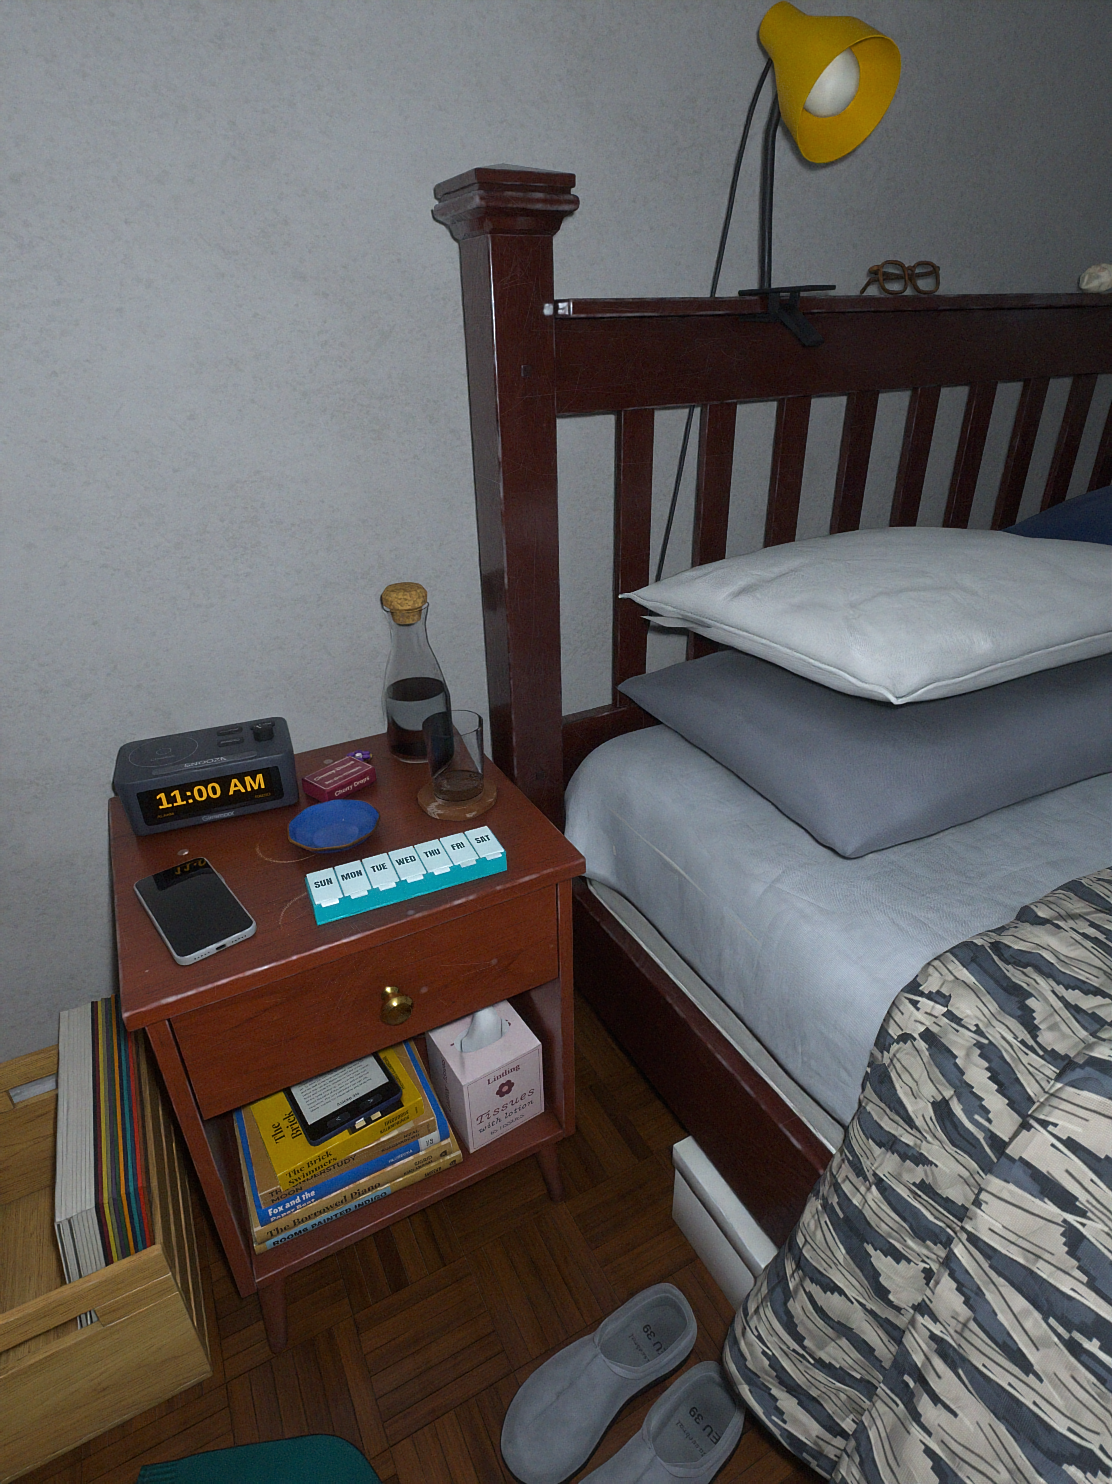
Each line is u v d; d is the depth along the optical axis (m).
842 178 1.166
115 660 0.965
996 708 0.880
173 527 0.938
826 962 0.738
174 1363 0.915
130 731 1.006
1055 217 1.388
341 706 1.127
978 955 0.647
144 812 0.885
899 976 0.695
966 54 1.180
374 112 0.869
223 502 0.952
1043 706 0.890
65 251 0.795
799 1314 0.653
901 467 1.242
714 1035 0.894
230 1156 1.002
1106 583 0.884
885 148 1.179
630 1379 0.891
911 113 1.176
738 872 0.849
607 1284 1.035
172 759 0.909
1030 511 1.681
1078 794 0.940
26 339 0.808
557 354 0.900
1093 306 1.283
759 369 1.033
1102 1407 0.445
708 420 1.034
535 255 0.823
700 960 0.926
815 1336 0.646
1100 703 0.898
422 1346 0.977
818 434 1.333
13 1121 1.092
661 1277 1.041
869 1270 0.612
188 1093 0.746
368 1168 0.939
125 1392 0.897
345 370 0.957
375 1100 0.933
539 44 0.917
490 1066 0.985
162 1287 0.860
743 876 0.842
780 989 0.790
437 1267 1.058
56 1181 0.835
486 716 1.247
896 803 0.771
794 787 0.815
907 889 0.792
